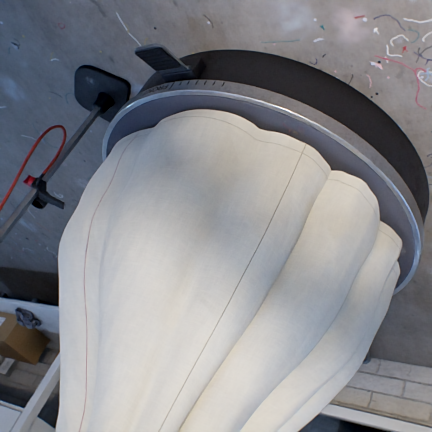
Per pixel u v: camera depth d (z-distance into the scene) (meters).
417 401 2.040
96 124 1.748
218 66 1.268
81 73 1.561
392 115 1.268
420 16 1.066
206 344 1.025
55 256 2.736
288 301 1.061
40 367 3.034
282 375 1.081
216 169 1.124
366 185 1.194
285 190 1.097
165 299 1.060
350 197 1.167
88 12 1.395
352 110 1.216
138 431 1.043
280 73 1.225
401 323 1.942
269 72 1.228
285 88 1.201
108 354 1.087
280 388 1.116
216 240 1.076
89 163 1.944
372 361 2.216
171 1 1.267
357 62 1.197
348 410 2.062
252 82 1.212
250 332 1.064
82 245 1.221
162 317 1.060
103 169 1.334
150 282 1.062
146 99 1.301
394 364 2.168
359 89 1.249
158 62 1.229
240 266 1.040
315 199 1.167
